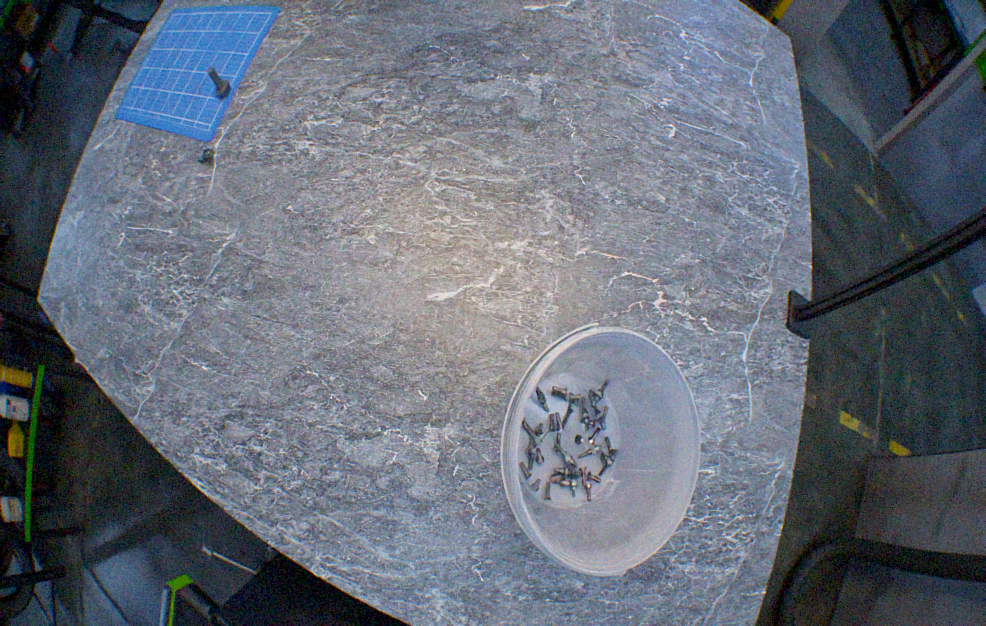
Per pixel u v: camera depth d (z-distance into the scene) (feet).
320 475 1.620
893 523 2.795
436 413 1.687
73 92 5.209
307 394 1.693
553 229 1.862
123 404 1.641
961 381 3.904
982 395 3.764
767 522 1.557
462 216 1.871
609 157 1.949
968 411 3.729
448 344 1.748
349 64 2.069
